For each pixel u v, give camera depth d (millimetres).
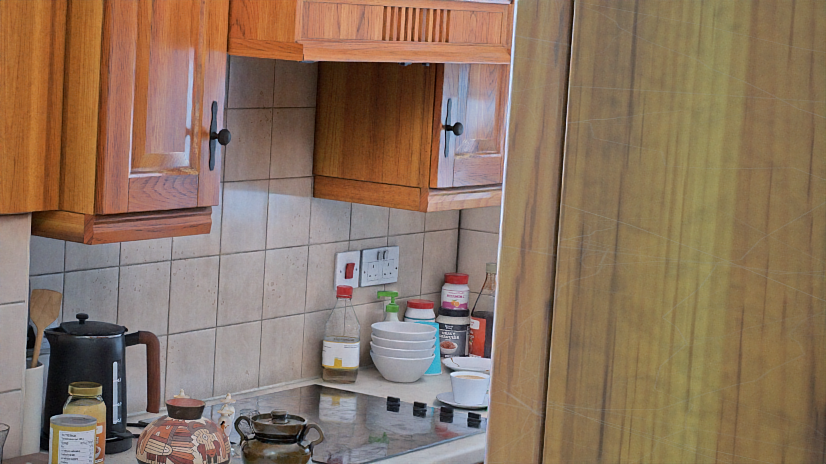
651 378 526
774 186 503
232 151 4108
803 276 500
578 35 533
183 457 3358
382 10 3677
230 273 4148
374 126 4246
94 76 3316
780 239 503
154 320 3965
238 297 4180
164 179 3447
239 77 4100
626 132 526
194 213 3550
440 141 4159
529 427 551
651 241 524
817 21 494
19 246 3344
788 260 502
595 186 533
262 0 3500
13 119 3268
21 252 3349
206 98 3515
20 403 3388
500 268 554
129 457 3594
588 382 537
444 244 4824
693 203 517
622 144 527
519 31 545
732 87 508
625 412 532
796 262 501
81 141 3342
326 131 4320
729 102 509
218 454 3391
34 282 3672
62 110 3362
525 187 547
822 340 498
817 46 495
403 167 4210
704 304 516
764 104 504
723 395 515
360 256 4532
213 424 3428
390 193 4233
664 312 523
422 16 3791
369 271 4554
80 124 3341
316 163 4340
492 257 4820
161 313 3980
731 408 514
